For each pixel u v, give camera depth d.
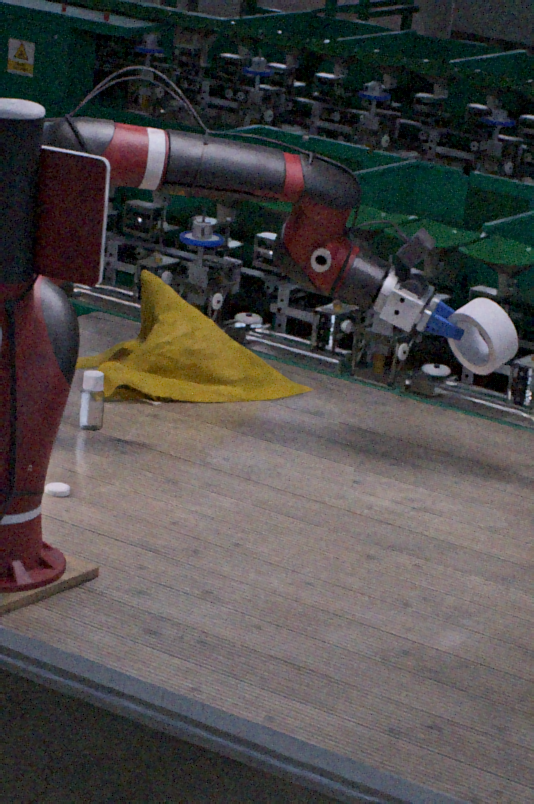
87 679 2.949
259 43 7.251
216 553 3.310
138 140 3.452
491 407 4.377
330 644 3.039
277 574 3.255
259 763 2.822
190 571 3.236
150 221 4.863
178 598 3.140
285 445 3.793
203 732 2.871
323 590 3.214
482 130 6.364
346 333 4.525
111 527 3.369
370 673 2.963
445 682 2.957
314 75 6.630
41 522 3.130
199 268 4.653
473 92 6.852
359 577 3.272
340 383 4.149
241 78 6.801
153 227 4.900
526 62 7.041
